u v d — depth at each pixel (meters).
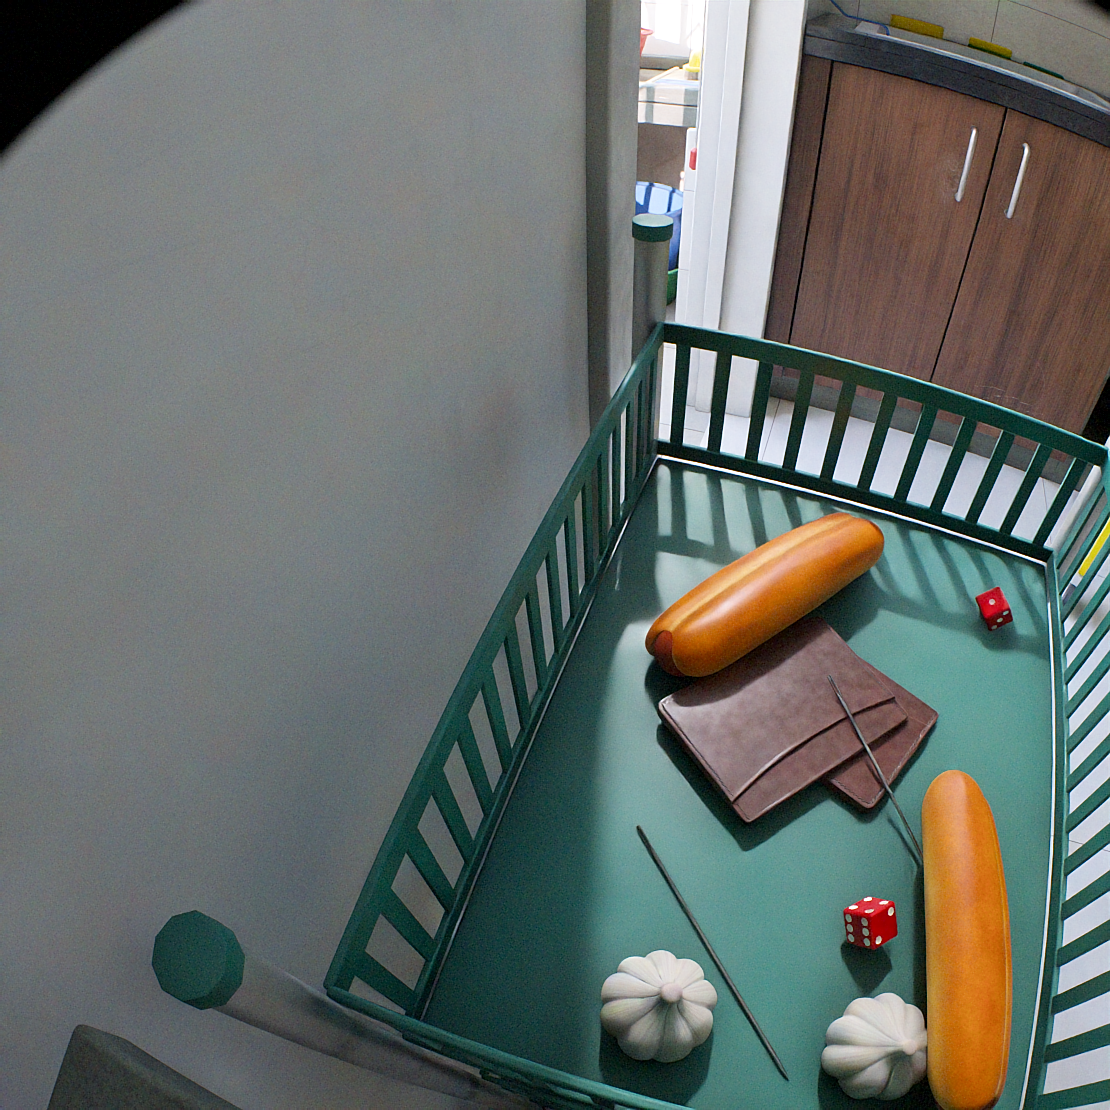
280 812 0.248
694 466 0.450
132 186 0.100
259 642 0.212
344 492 0.234
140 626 0.158
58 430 0.113
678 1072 0.279
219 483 0.172
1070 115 0.734
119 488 0.137
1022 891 0.318
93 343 0.112
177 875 0.194
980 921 0.266
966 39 0.999
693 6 1.192
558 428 0.426
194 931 0.147
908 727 0.353
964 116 0.831
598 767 0.345
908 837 0.331
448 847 0.440
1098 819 1.032
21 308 0.089
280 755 0.240
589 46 0.257
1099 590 0.335
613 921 0.310
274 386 0.179
